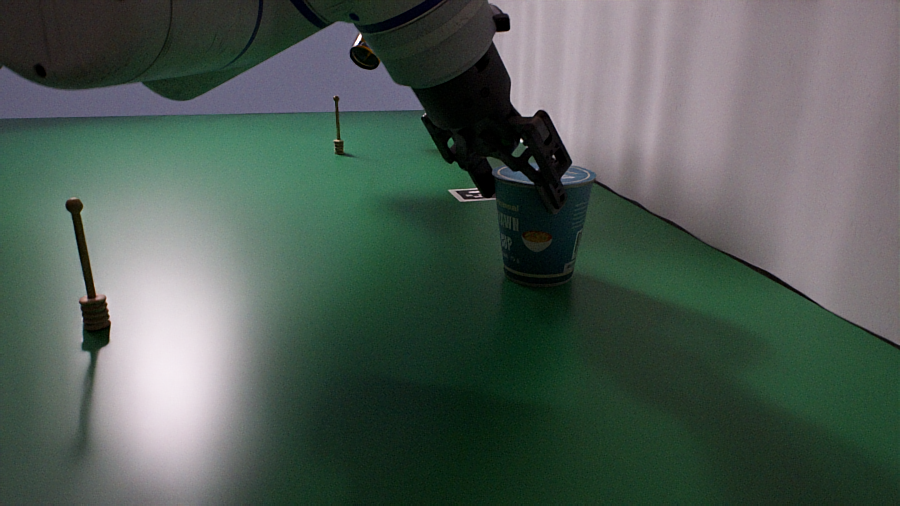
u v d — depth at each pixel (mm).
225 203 928
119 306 591
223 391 457
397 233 801
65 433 409
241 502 351
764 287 644
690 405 444
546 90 1261
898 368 494
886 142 524
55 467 378
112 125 1609
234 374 479
